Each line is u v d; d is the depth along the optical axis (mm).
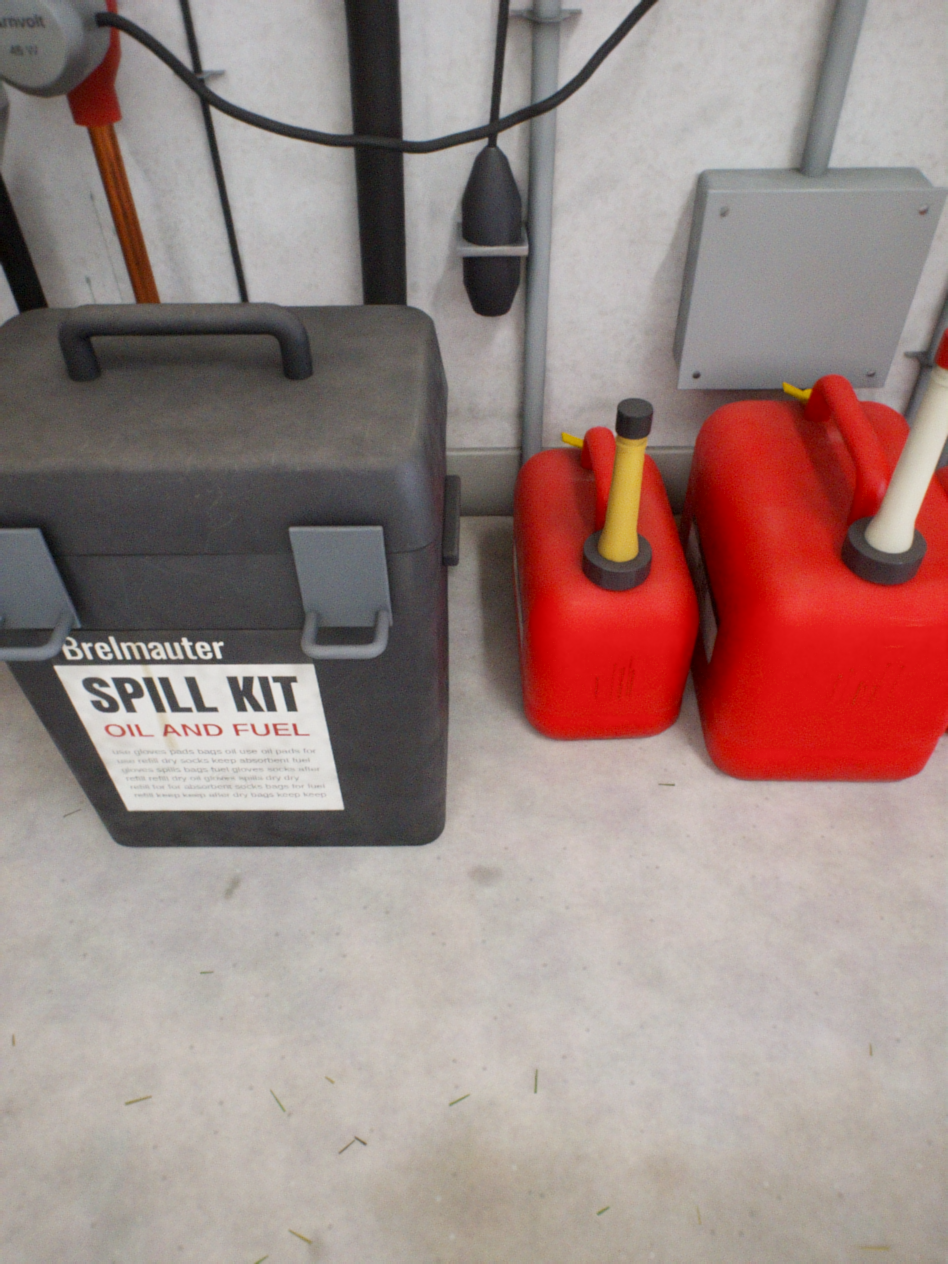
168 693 631
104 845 786
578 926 730
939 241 874
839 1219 589
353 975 704
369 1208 596
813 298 844
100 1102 642
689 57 767
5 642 596
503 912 739
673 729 867
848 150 818
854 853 773
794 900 743
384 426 526
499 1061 659
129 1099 643
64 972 708
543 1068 655
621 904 743
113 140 753
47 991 698
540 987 696
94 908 745
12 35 621
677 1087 645
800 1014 680
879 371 896
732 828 791
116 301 917
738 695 751
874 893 747
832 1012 680
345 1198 600
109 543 533
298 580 541
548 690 802
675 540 805
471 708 887
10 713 889
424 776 706
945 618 679
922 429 605
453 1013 683
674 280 901
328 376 565
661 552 780
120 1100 643
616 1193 600
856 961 707
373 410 537
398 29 728
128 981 702
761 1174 607
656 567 766
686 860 770
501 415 1008
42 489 513
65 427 528
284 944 722
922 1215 590
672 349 953
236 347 591
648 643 760
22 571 536
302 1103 640
